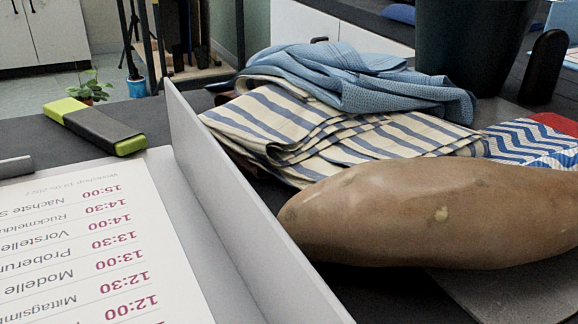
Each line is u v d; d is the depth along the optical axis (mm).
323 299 128
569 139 340
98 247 223
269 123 305
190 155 253
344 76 344
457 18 373
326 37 880
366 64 423
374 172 199
